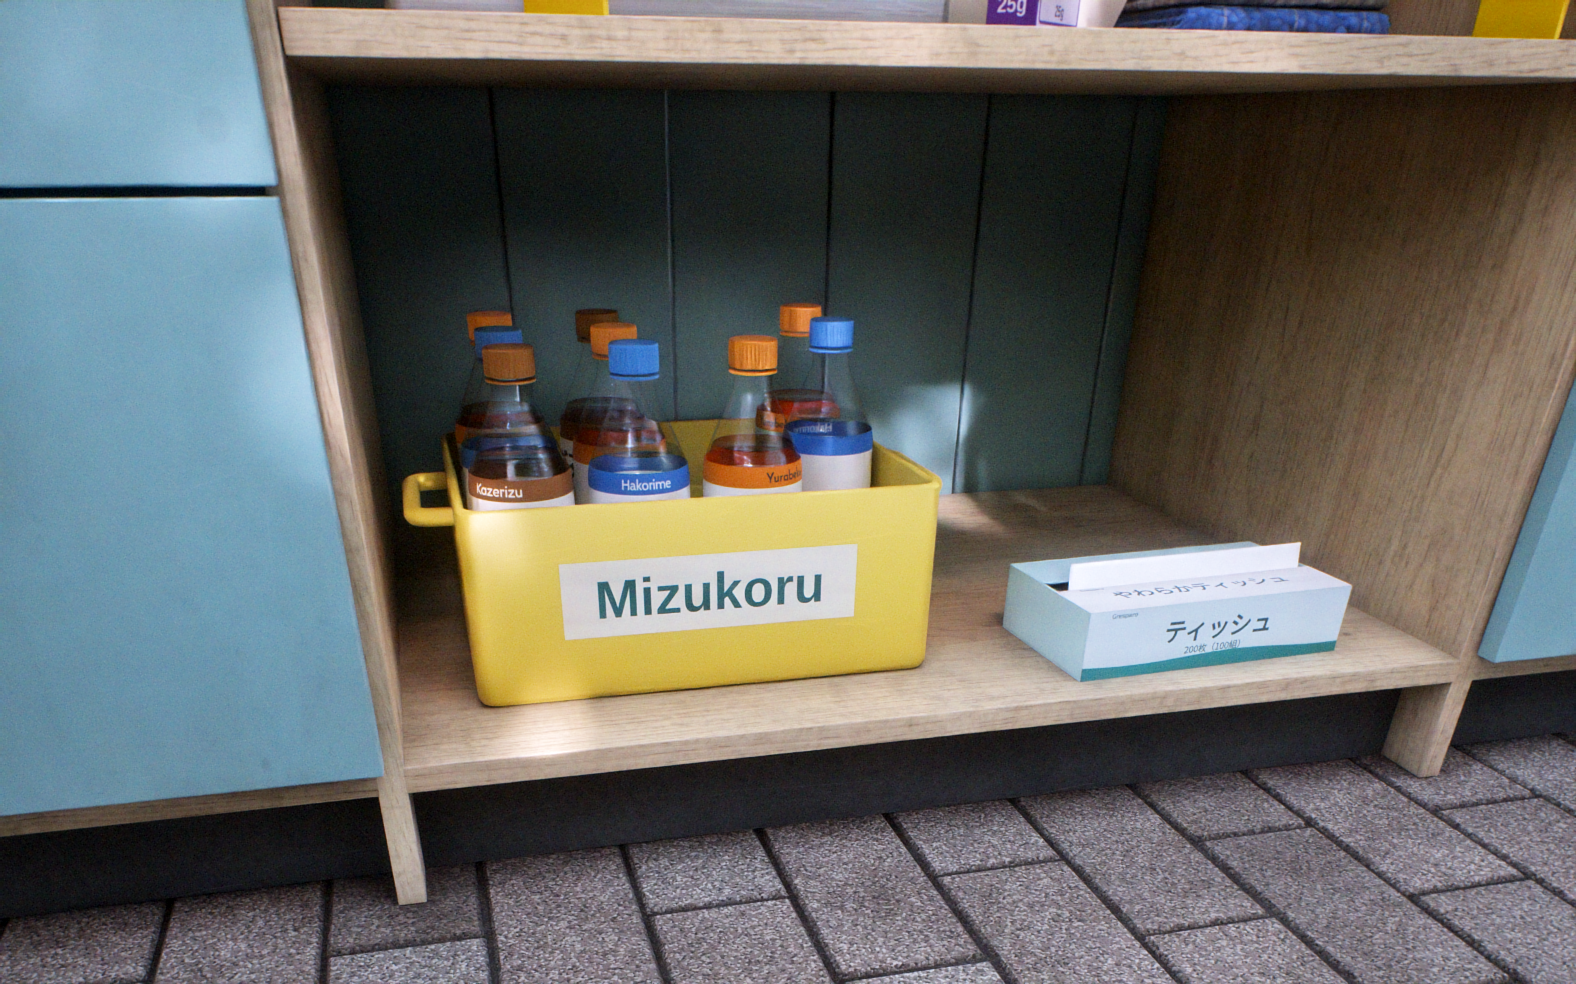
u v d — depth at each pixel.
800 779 0.864
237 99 0.529
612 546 0.770
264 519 0.624
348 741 0.699
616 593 0.787
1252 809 0.908
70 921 0.773
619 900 0.797
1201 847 0.864
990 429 1.267
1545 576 0.849
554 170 1.047
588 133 1.038
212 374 0.583
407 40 0.558
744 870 0.830
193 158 0.537
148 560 0.621
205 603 0.639
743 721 0.797
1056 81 0.795
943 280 1.175
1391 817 0.899
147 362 0.574
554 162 1.044
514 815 0.823
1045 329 1.225
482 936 0.766
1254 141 1.034
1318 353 0.994
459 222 1.050
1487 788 0.938
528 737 0.775
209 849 0.782
